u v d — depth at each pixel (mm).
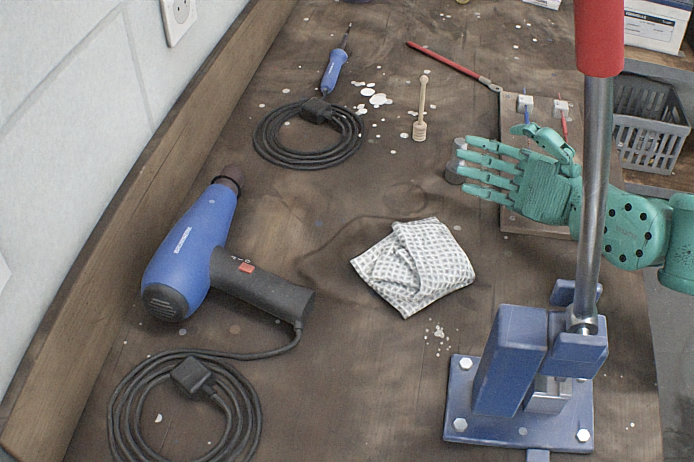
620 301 669
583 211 370
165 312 622
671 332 1656
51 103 492
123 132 638
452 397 577
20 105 445
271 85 997
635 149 1953
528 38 1124
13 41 418
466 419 559
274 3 1070
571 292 469
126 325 652
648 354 613
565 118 905
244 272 653
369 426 568
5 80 418
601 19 265
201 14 797
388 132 901
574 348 433
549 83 1006
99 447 541
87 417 565
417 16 1182
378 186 815
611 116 314
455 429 547
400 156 860
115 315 633
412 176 829
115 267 624
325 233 754
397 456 544
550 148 640
